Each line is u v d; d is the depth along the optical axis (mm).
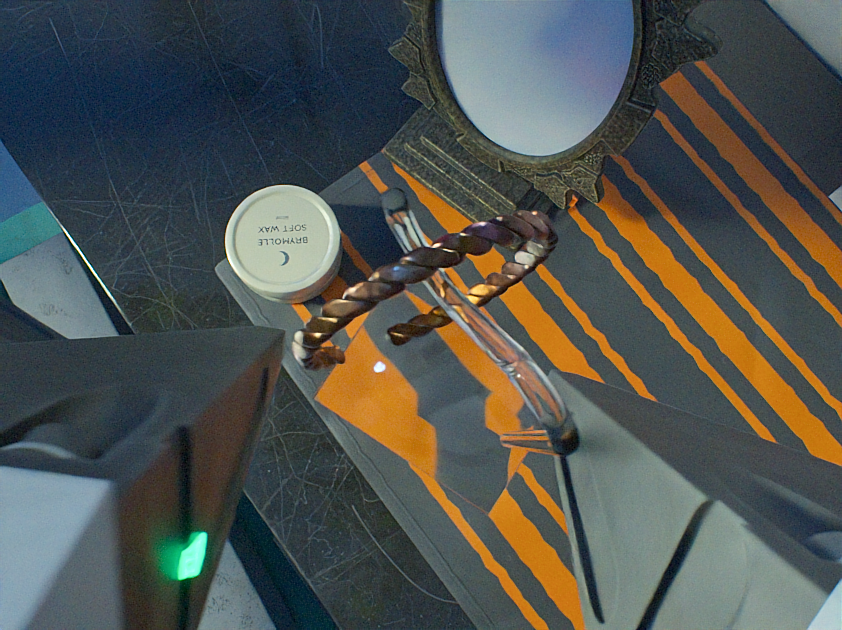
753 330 381
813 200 401
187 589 61
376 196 393
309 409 366
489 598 346
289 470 358
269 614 789
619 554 68
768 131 410
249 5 421
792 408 372
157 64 410
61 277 869
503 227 93
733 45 424
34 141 396
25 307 859
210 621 782
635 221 394
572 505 86
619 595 67
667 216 395
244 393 73
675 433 74
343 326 93
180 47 413
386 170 397
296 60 413
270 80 410
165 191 392
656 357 376
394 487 357
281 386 368
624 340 378
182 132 400
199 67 410
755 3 431
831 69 437
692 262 390
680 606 57
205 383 64
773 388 374
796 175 404
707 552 54
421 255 89
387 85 411
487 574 349
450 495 357
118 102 404
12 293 863
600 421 79
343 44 417
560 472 91
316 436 363
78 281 868
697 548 55
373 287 90
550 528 354
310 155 399
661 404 89
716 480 59
